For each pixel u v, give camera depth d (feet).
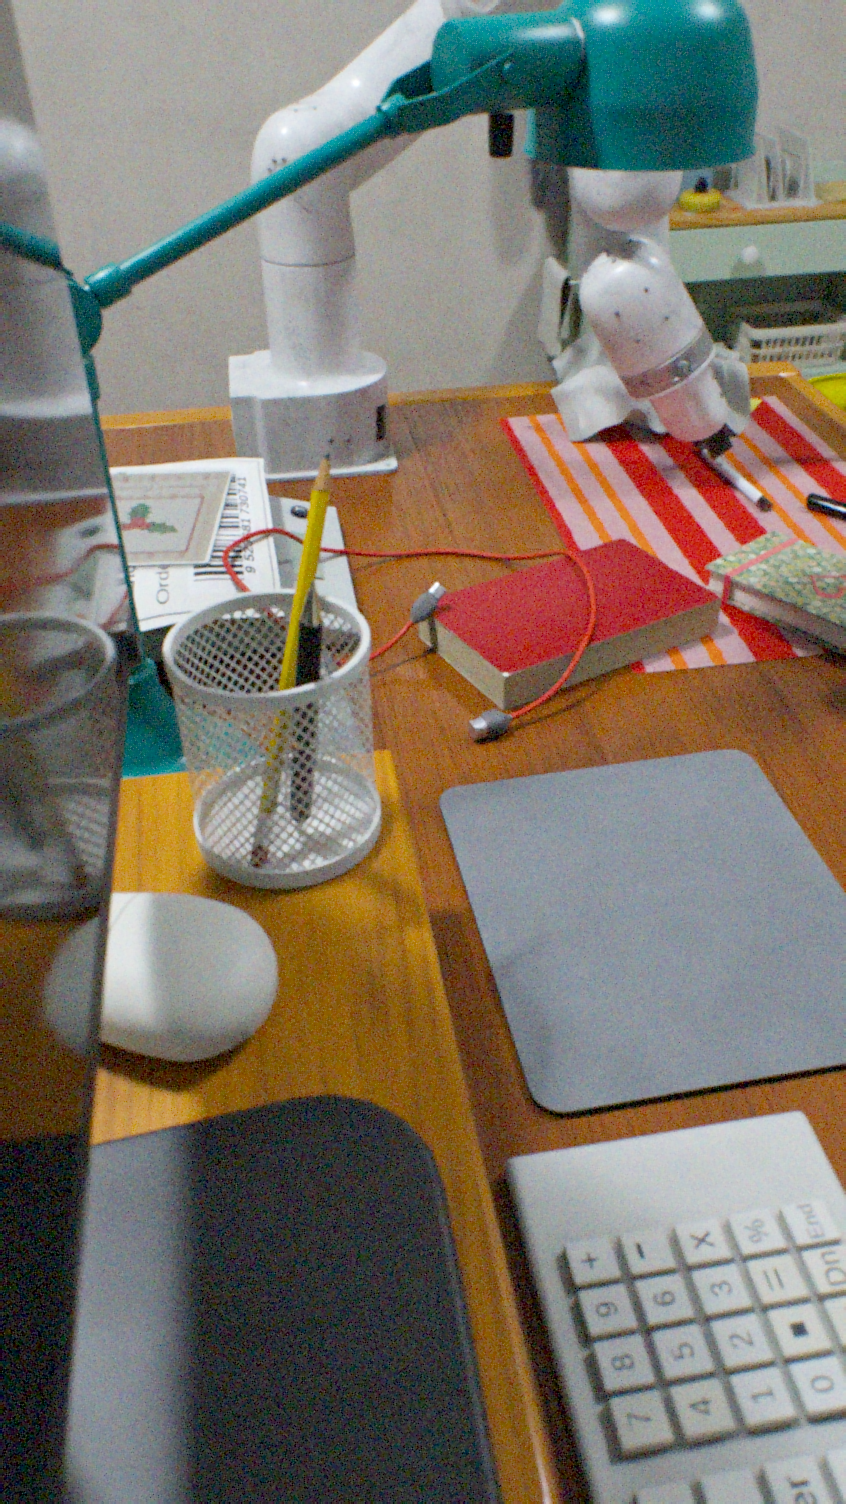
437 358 7.829
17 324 0.987
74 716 1.047
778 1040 1.793
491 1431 1.081
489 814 2.232
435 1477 1.015
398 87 1.916
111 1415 1.063
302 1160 1.265
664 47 1.859
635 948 1.951
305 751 1.586
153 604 2.461
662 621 2.634
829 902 2.024
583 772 2.326
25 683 0.866
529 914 2.019
